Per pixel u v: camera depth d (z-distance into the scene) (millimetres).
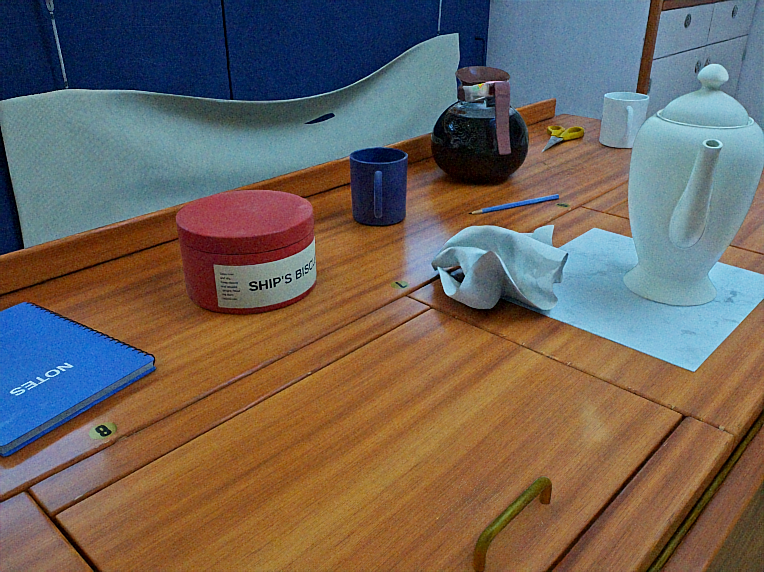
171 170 1492
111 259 860
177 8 1434
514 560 444
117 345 659
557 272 739
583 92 2111
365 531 466
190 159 1520
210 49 1520
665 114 707
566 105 2164
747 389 613
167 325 717
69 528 468
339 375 633
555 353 667
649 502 490
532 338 692
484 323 719
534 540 459
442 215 1004
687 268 737
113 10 1339
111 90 1349
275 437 554
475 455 534
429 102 2079
